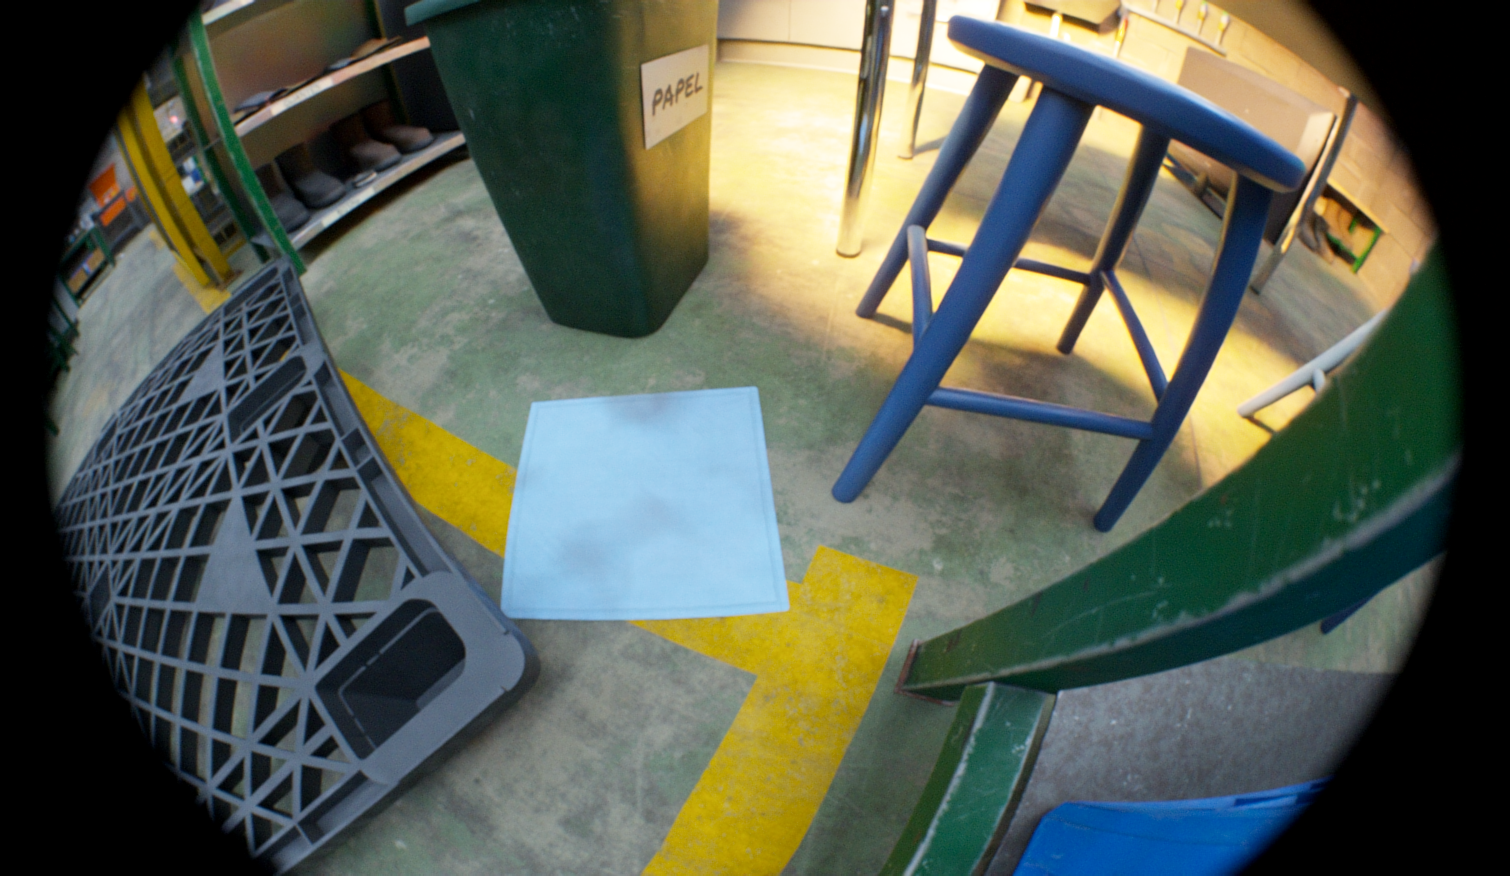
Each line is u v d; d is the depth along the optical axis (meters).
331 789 0.165
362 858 0.185
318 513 0.332
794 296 0.698
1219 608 0.084
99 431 0.490
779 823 0.283
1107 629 0.136
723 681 0.372
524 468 0.507
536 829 0.262
